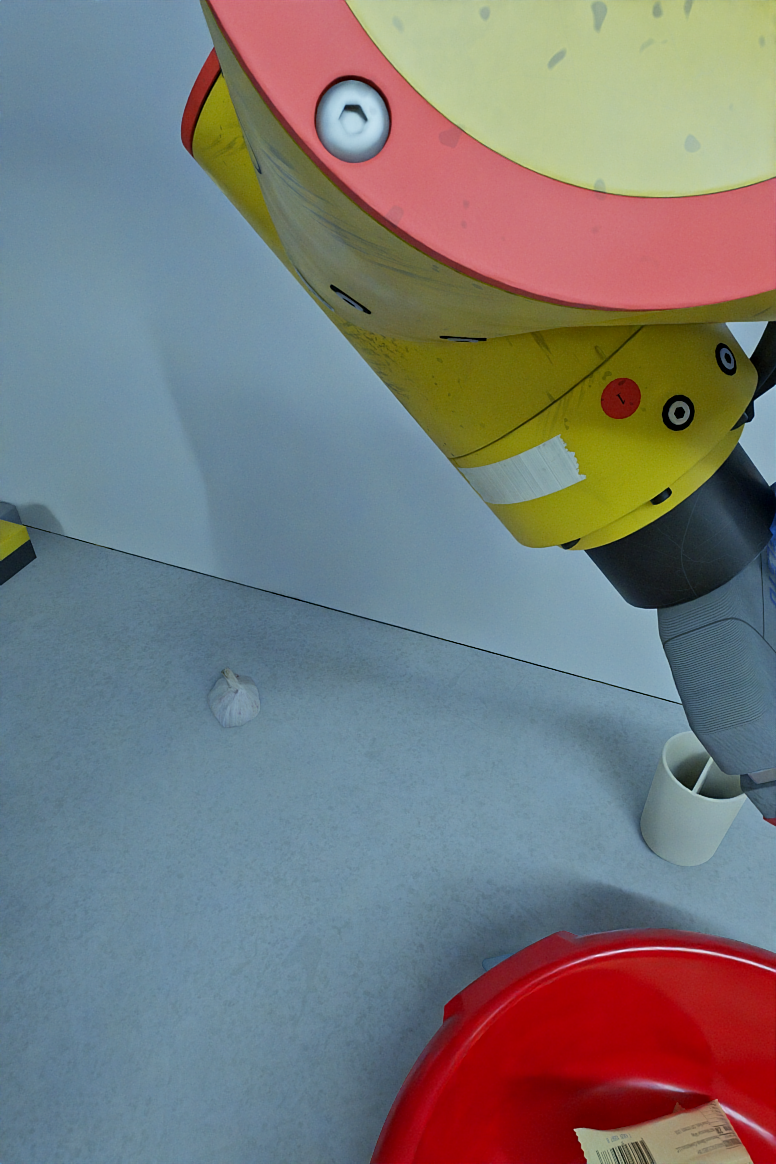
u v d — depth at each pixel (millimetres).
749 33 58
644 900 659
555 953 484
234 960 616
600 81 58
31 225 785
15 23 665
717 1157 476
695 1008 511
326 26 56
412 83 57
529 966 477
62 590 983
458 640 909
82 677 862
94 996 593
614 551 210
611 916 647
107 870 677
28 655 889
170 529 985
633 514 193
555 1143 519
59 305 834
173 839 701
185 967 611
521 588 826
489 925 640
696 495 196
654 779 665
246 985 600
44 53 671
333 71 56
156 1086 545
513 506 200
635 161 60
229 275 733
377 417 765
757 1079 522
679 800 629
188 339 796
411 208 60
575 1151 516
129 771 761
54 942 626
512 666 881
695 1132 483
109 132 692
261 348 768
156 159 690
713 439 179
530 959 482
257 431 834
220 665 879
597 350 170
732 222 62
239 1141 520
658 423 176
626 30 58
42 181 749
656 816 665
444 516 807
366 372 740
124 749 782
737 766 198
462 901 657
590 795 743
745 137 60
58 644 904
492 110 58
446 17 56
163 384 845
